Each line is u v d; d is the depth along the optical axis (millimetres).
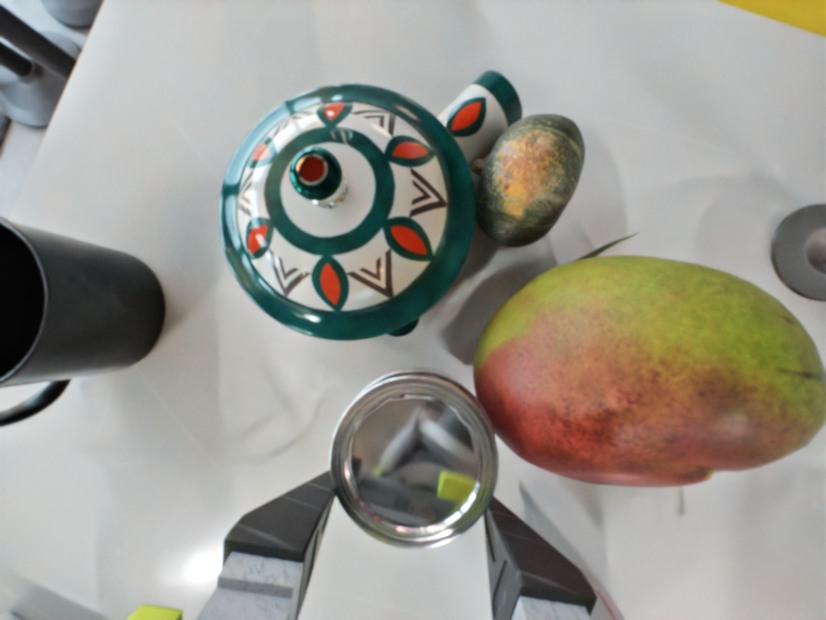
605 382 119
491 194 174
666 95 230
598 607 192
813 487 216
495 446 140
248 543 105
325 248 146
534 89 235
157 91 248
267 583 99
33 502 241
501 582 128
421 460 144
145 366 241
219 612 93
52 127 251
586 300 131
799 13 418
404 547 141
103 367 216
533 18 236
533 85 235
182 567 234
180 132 246
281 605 98
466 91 198
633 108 231
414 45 240
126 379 241
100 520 238
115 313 203
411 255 153
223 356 238
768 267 223
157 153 246
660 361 110
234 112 245
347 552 229
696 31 231
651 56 231
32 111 1055
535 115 174
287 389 235
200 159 244
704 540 218
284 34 245
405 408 145
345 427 144
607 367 118
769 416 100
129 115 248
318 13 244
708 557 218
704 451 111
